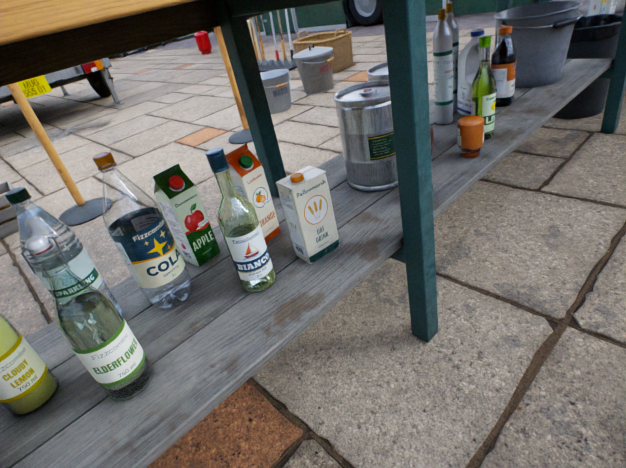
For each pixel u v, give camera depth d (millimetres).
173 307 854
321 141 2377
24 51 759
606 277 1093
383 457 813
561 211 1375
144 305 880
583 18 1949
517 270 1179
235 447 890
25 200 679
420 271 904
